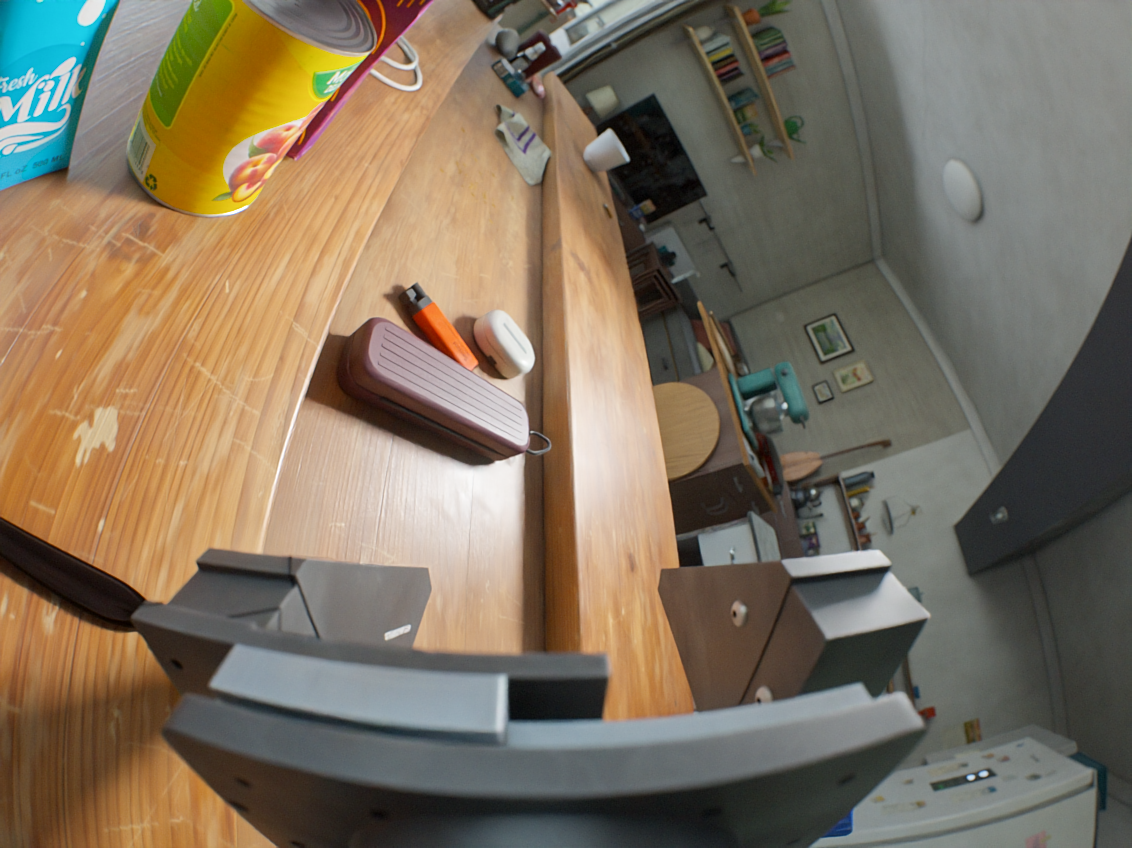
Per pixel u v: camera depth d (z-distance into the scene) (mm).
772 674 73
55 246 85
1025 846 503
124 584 92
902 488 2834
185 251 136
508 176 542
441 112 437
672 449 1937
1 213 63
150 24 109
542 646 311
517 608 303
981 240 1696
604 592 344
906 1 1077
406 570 130
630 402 541
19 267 73
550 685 51
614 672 318
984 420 2456
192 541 118
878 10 1332
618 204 2936
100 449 97
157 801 73
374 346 227
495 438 299
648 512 478
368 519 225
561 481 366
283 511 184
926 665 2237
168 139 104
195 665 51
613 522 397
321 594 75
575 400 409
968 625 2153
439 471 283
